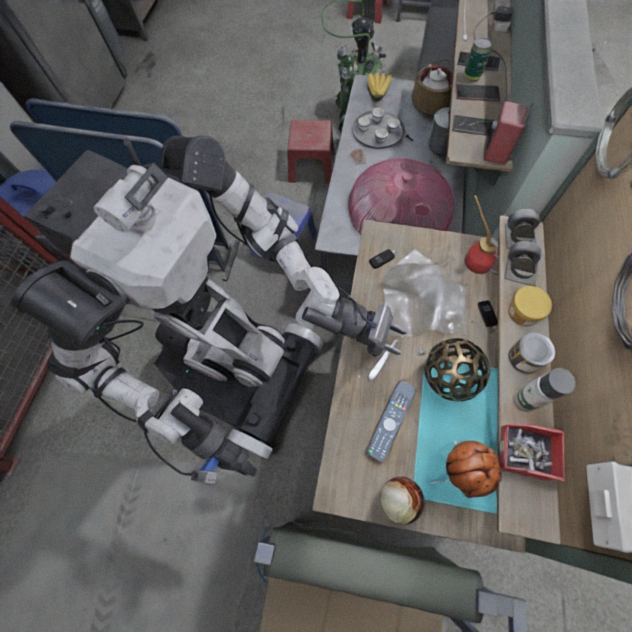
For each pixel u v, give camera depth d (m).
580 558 0.715
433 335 1.138
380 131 1.970
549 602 1.570
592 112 0.967
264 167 2.537
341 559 0.919
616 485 0.609
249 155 2.583
